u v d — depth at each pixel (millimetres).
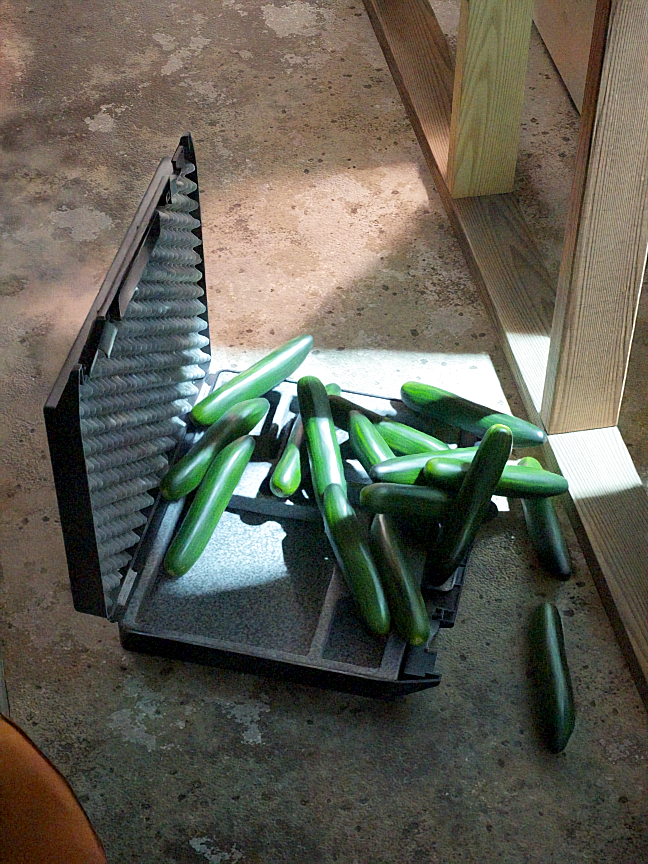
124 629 2232
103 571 2190
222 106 2999
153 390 2324
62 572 2343
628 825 2113
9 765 1522
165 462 2386
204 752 2167
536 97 3034
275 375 2492
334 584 2286
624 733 2197
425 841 2093
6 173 2873
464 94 2670
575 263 2275
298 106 3004
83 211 2816
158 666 2248
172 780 2140
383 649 2256
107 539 2213
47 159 2898
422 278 2731
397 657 2214
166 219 2233
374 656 2249
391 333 2650
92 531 2127
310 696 2223
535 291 2658
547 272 2686
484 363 2613
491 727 2199
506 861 2078
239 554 2352
